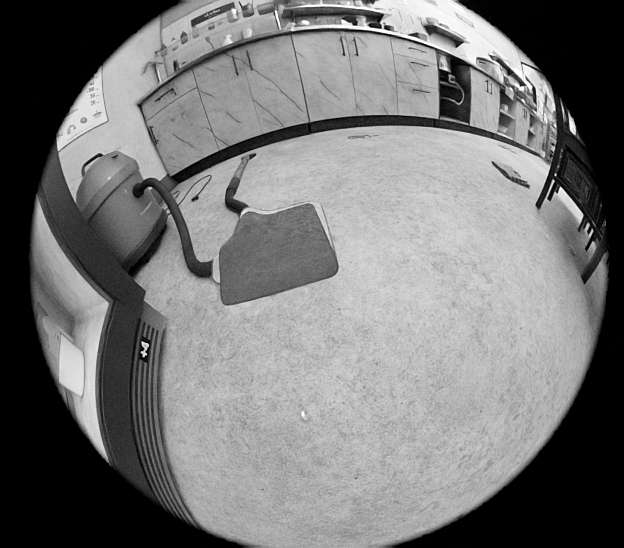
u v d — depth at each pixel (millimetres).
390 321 252
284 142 1078
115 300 144
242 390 213
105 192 239
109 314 125
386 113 1017
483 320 209
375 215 411
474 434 100
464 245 312
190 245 418
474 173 521
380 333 243
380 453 131
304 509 72
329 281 316
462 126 1108
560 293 144
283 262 347
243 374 229
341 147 796
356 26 434
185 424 164
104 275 128
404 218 390
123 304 158
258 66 641
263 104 860
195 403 194
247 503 70
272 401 200
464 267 280
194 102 687
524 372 117
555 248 216
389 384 194
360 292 293
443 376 180
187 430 156
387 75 775
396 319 252
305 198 507
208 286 354
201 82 596
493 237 307
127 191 328
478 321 211
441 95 1131
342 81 815
